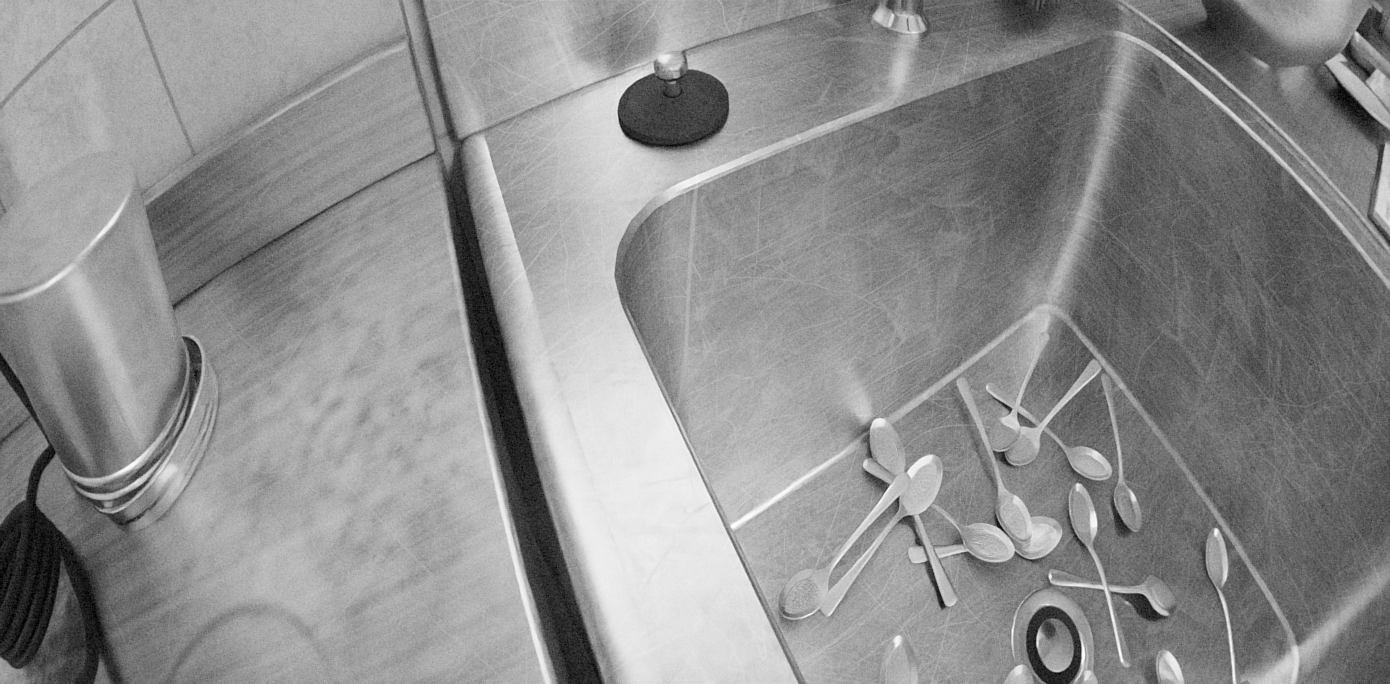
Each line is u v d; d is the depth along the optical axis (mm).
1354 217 242
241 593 171
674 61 304
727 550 176
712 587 170
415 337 237
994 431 501
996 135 385
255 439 212
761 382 397
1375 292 216
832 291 383
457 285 254
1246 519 373
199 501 194
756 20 377
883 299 418
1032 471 475
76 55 183
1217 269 373
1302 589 307
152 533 185
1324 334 271
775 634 160
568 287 248
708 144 302
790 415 437
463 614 167
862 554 454
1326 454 278
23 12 151
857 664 404
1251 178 319
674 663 157
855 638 416
